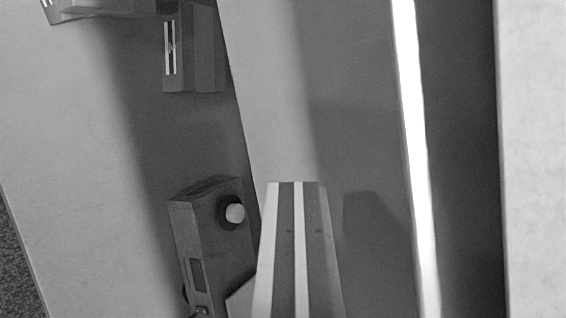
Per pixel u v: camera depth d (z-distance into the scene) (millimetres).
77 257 698
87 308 715
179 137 831
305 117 177
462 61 123
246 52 186
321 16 158
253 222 993
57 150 667
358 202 174
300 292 75
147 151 782
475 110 127
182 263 810
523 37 93
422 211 132
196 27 775
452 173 131
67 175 680
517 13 93
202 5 782
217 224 808
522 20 93
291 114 181
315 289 75
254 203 992
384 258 175
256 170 206
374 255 177
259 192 210
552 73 92
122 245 755
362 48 151
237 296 836
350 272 189
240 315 845
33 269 651
